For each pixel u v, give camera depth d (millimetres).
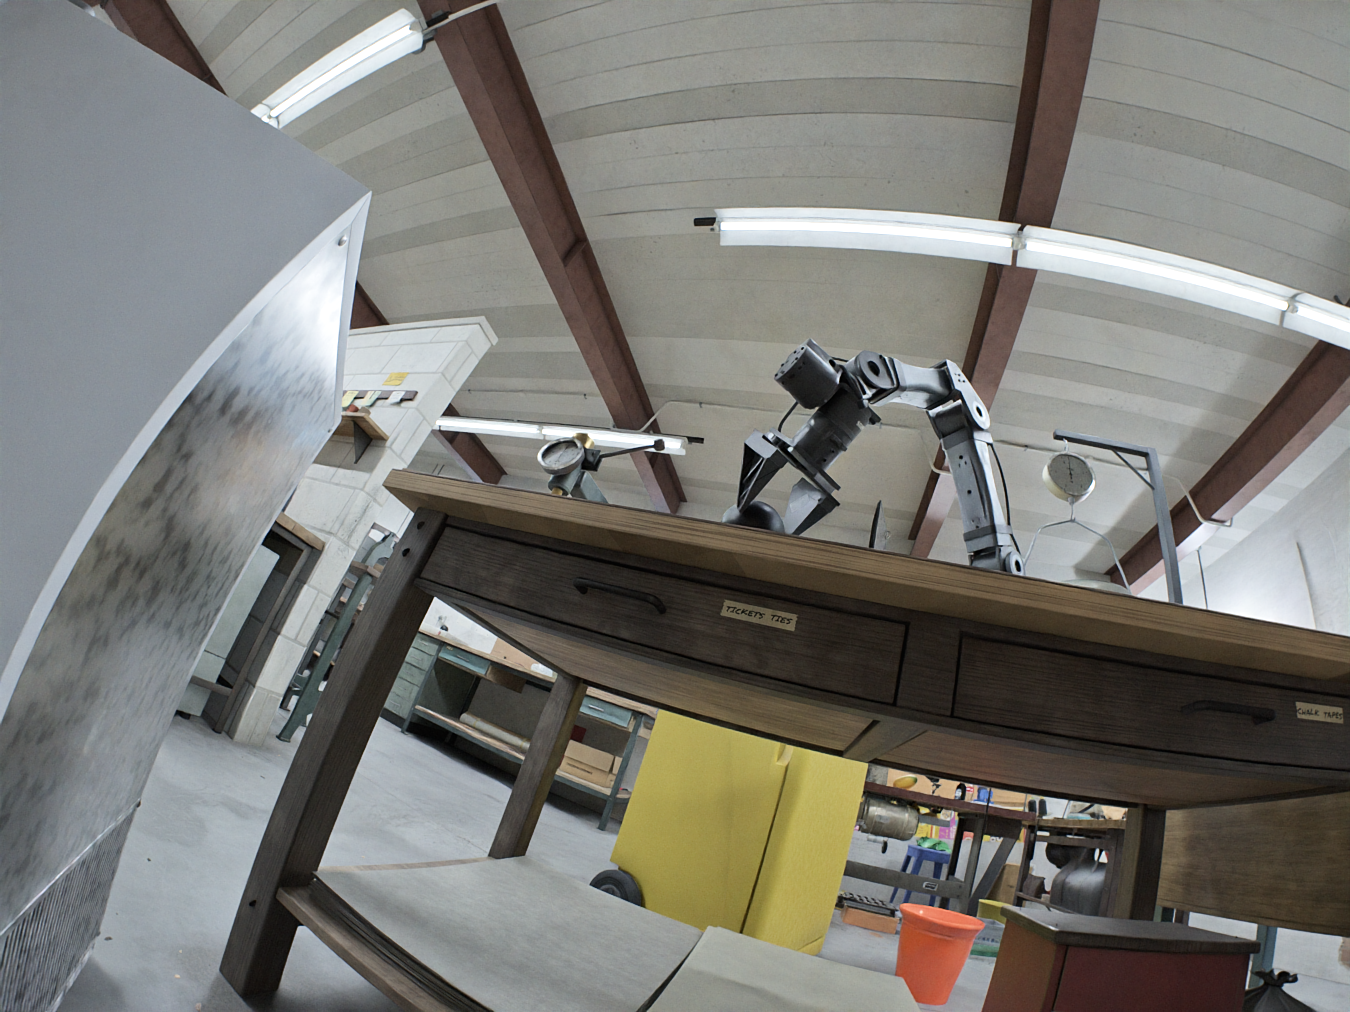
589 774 3314
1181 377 1967
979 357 2148
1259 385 1733
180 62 1631
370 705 650
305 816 542
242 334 244
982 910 2194
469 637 4787
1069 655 462
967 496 736
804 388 591
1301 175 931
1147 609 405
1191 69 912
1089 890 1579
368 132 2199
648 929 841
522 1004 438
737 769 1403
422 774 2495
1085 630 445
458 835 1705
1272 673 368
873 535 538
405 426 2028
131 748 334
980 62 1275
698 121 1867
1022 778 754
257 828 924
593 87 1820
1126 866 770
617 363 3380
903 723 495
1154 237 1503
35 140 132
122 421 181
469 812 2133
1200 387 1948
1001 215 1762
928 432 3127
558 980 527
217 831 795
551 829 2473
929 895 2873
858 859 3130
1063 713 434
